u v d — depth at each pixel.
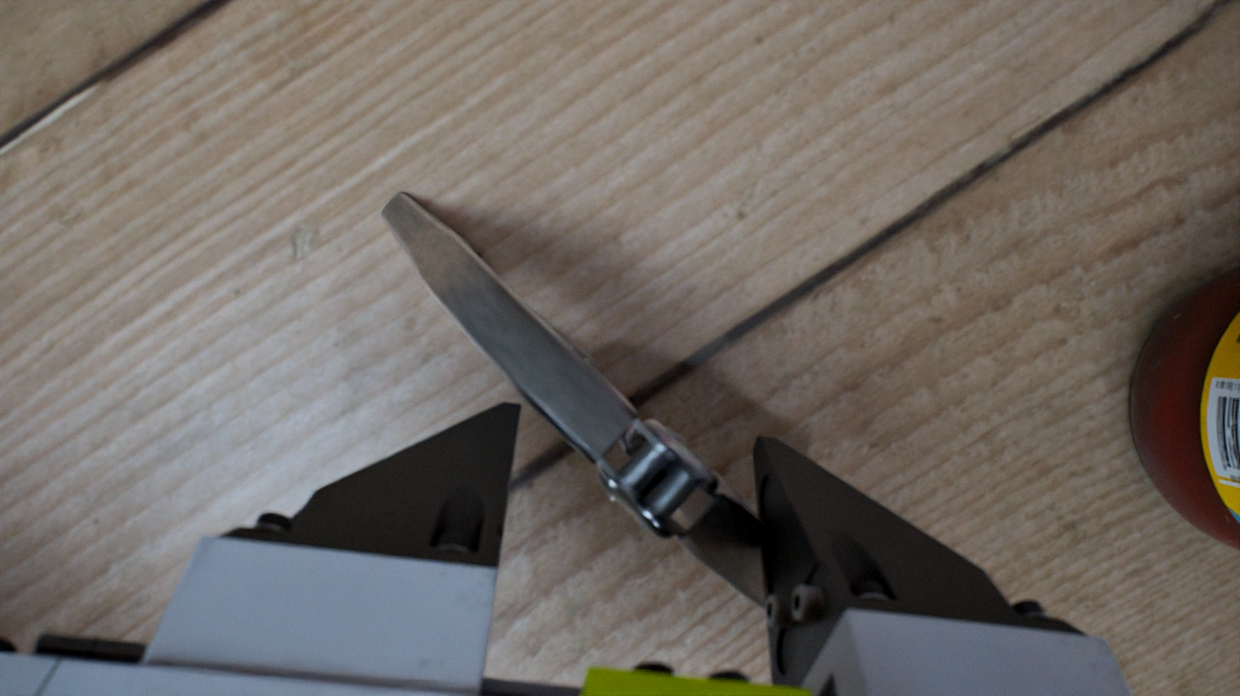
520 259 0.250
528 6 0.247
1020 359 0.258
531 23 0.247
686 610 0.256
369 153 0.246
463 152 0.248
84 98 0.242
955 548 0.259
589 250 0.250
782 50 0.251
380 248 0.248
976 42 0.254
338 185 0.246
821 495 0.169
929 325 0.256
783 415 0.255
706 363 0.253
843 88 0.252
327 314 0.247
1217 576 0.264
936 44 0.253
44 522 0.246
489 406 0.251
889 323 0.256
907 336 0.256
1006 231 0.256
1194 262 0.260
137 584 0.247
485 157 0.248
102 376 0.245
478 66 0.247
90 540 0.246
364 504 0.139
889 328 0.256
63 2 0.241
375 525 0.134
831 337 0.255
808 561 0.150
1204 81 0.258
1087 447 0.260
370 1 0.245
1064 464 0.260
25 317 0.243
